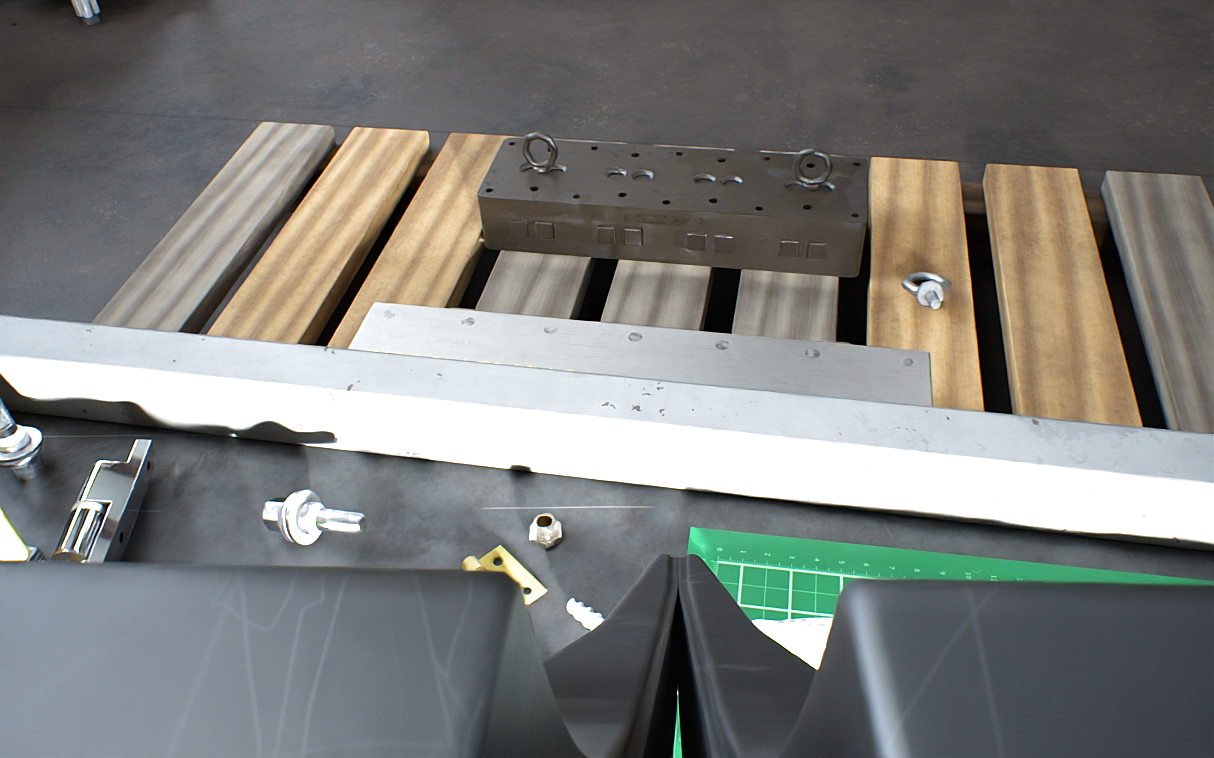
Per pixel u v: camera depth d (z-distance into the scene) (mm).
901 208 1621
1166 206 1589
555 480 603
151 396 629
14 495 616
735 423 560
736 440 555
